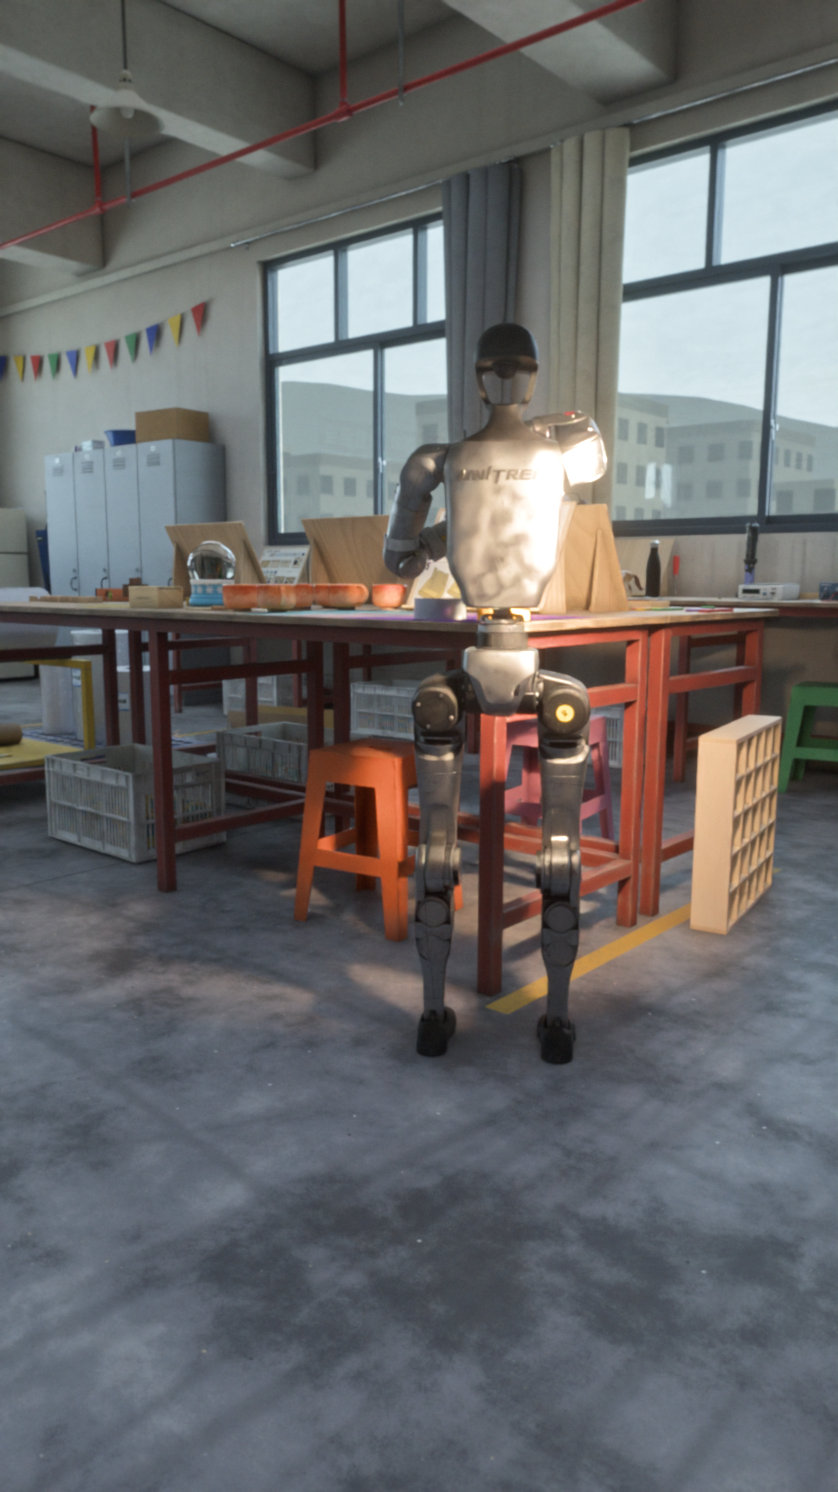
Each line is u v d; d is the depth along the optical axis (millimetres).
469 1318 1285
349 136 6306
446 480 1823
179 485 7109
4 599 4157
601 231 5140
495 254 5555
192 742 4858
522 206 5598
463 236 5638
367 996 2271
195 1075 1909
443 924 1970
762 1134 1713
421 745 1964
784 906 2904
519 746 5644
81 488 7777
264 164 6393
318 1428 1118
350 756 2656
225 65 5922
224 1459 1079
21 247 7510
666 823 3882
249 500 7272
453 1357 1221
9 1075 1907
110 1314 1290
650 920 2782
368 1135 1706
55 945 2579
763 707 5072
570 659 5745
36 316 8688
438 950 1982
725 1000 2256
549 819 1966
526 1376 1192
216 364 7323
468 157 5780
